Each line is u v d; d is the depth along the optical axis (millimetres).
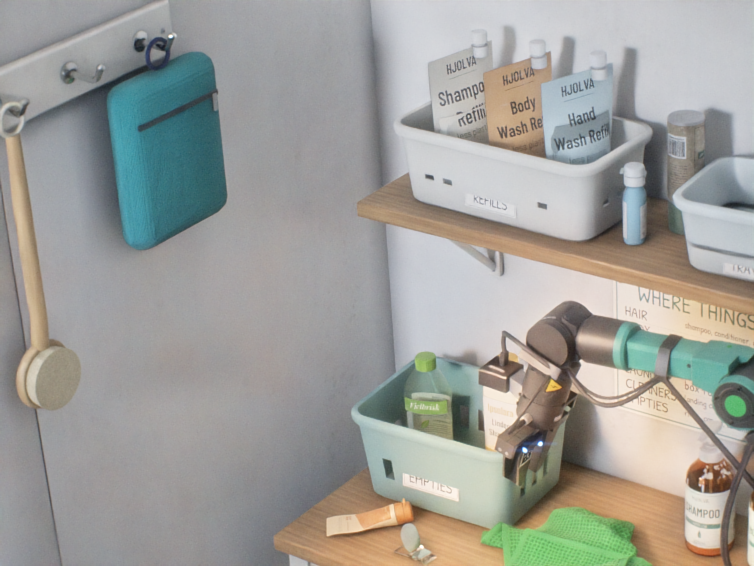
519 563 2622
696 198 2401
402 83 2787
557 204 2464
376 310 2939
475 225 2549
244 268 2669
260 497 2808
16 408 2375
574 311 2379
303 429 2856
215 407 2683
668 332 2665
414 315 2945
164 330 2564
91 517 2526
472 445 2896
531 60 2528
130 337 2514
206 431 2678
